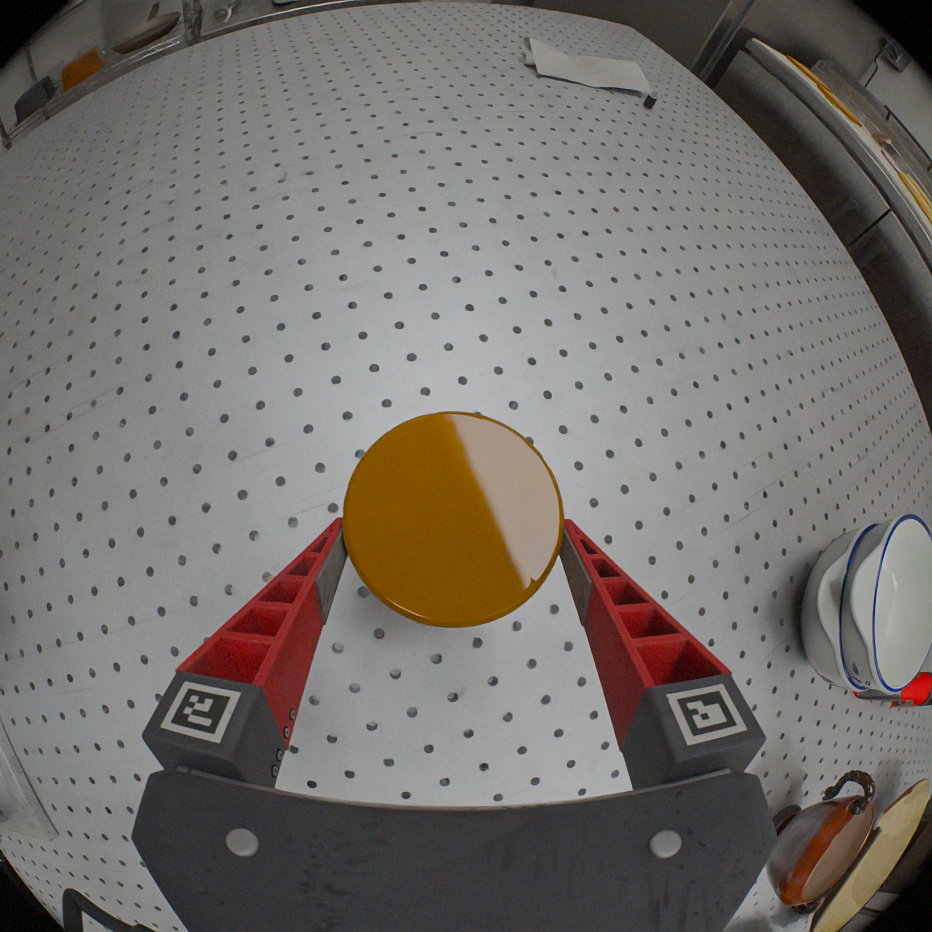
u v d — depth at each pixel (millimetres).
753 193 433
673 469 307
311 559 152
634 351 326
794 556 310
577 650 267
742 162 454
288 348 284
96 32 548
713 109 496
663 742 78
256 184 314
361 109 356
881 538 218
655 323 337
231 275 291
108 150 307
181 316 277
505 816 62
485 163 360
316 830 57
